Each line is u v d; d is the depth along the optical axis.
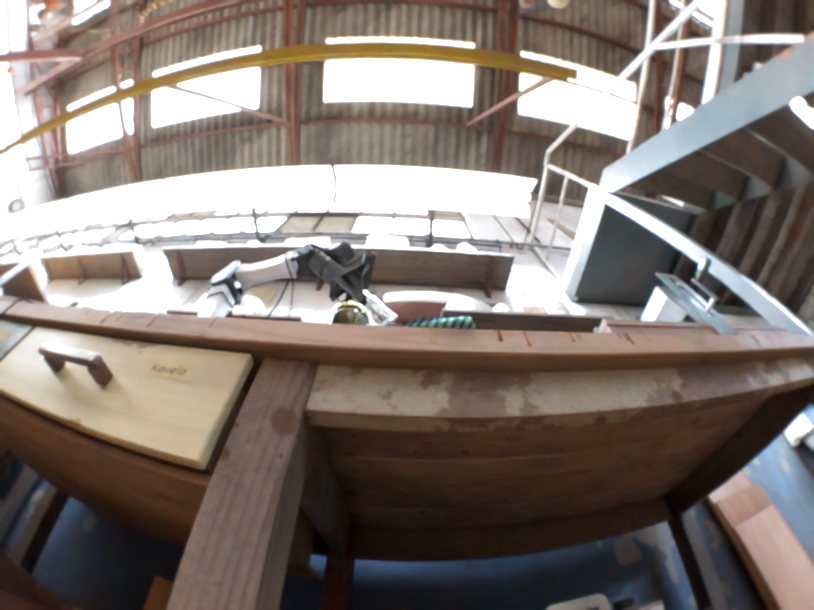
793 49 0.293
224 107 4.263
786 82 0.370
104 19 3.053
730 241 1.332
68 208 2.095
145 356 0.325
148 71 3.820
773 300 0.592
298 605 0.619
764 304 0.613
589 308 1.939
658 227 1.148
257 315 1.249
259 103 4.274
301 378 0.335
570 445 0.481
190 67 1.377
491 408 0.317
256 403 0.301
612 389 0.336
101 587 0.484
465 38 3.856
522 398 0.328
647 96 3.943
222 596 0.147
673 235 1.055
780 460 0.811
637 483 0.643
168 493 0.264
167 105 4.144
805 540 0.448
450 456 0.489
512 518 0.716
